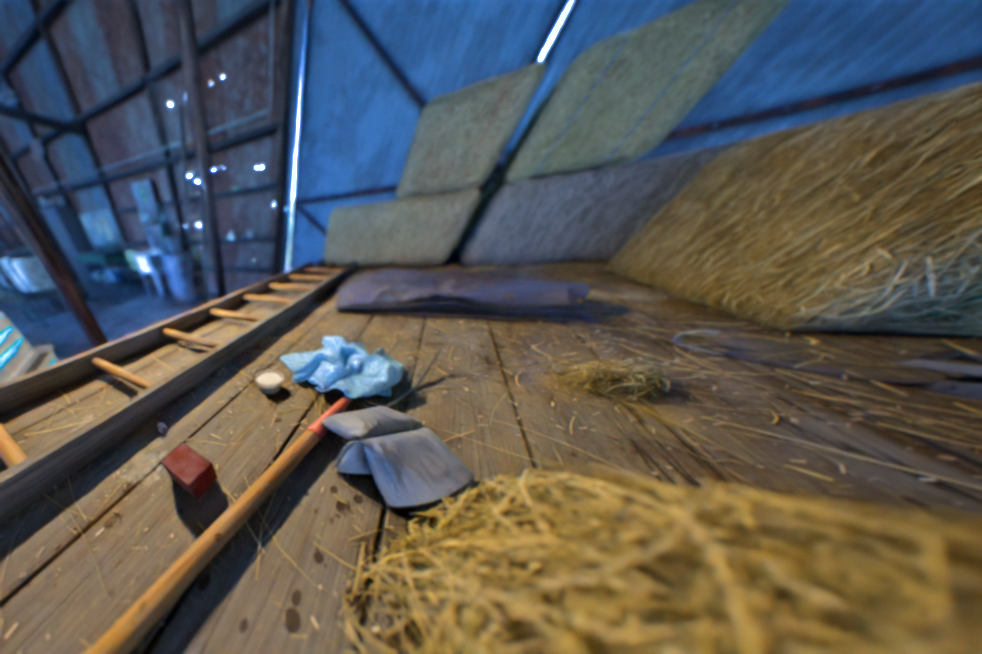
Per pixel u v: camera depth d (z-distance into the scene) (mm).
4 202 1240
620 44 929
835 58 1558
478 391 486
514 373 527
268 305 1105
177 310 4309
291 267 3837
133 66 3362
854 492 298
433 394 489
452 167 1233
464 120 1142
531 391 475
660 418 403
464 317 799
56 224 5955
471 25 1967
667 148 1868
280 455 391
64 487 366
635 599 127
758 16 821
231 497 329
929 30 1472
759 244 641
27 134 5363
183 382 526
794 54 1590
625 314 712
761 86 1659
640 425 390
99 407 534
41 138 5004
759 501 163
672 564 134
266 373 550
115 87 3661
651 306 739
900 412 378
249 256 4034
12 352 1047
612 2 1710
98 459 407
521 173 1160
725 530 138
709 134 1786
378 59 2268
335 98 2543
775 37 1585
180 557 254
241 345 680
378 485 306
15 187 1235
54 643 228
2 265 3731
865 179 557
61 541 301
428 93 2229
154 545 289
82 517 325
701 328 612
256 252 3925
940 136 515
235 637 222
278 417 464
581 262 1229
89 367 642
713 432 370
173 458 331
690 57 889
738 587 126
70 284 1544
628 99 960
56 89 4280
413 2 2048
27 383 542
